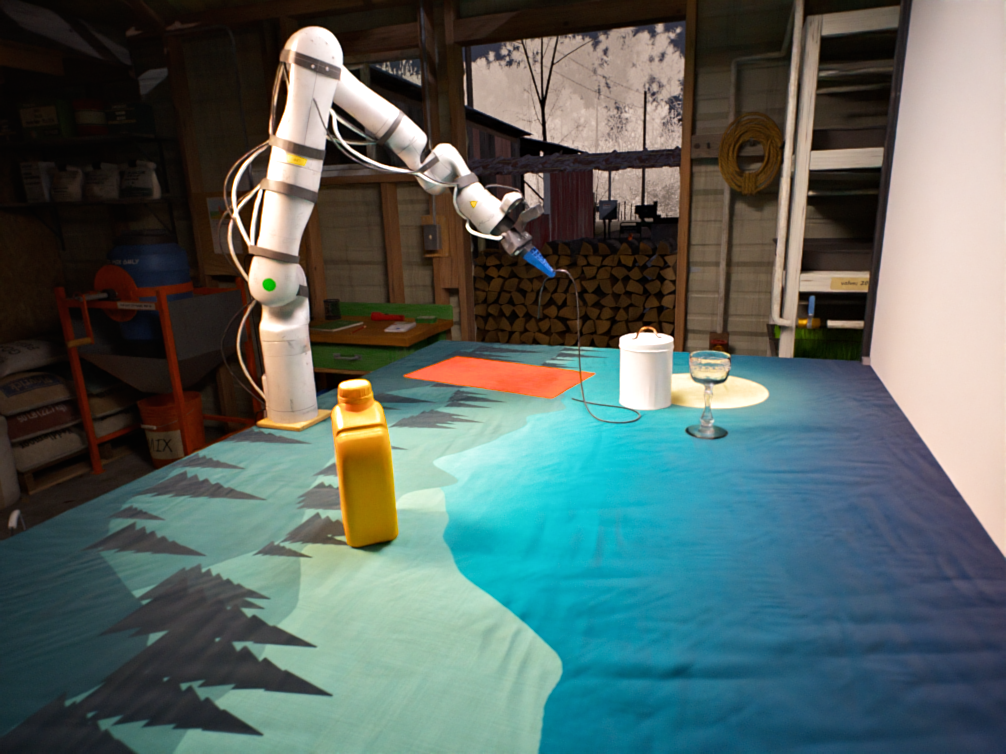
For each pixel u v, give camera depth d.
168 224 3.670
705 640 0.631
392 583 0.741
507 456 1.104
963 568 0.740
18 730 0.546
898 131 1.481
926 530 0.825
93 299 2.956
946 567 0.743
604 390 1.474
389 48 2.891
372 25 2.973
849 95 2.425
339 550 0.816
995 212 0.859
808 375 1.549
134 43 3.420
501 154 5.935
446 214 2.990
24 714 0.564
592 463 1.065
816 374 1.556
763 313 2.723
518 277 4.726
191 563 0.797
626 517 0.880
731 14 2.490
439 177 1.308
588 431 1.214
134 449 3.655
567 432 1.211
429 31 2.837
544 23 2.633
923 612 0.664
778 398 1.379
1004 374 0.795
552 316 4.647
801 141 1.739
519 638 0.641
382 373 1.682
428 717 0.546
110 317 3.410
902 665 0.591
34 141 3.376
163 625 0.678
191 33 3.256
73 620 0.692
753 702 0.552
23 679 0.606
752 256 2.682
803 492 0.939
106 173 3.395
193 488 1.013
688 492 0.950
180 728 0.543
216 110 3.371
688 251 2.761
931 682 0.570
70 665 0.623
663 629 0.649
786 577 0.731
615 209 13.668
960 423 0.941
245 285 3.604
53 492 3.150
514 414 1.324
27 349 3.331
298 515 0.913
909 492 0.930
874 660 0.598
